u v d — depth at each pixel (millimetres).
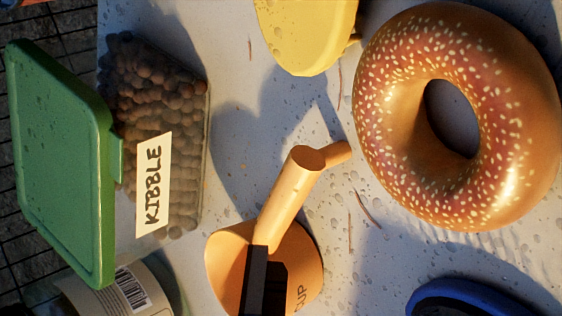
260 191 494
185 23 500
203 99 499
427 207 343
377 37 341
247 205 510
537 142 298
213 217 546
